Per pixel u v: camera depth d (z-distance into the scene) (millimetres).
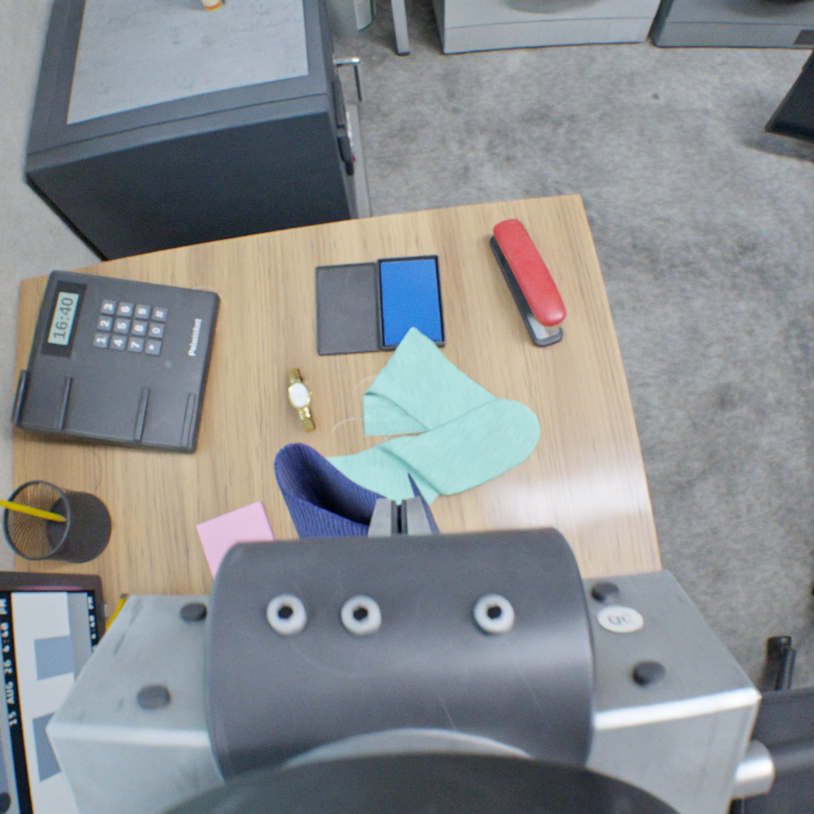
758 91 1699
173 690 112
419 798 67
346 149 918
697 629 121
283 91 801
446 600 106
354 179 1400
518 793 69
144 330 719
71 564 696
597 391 726
